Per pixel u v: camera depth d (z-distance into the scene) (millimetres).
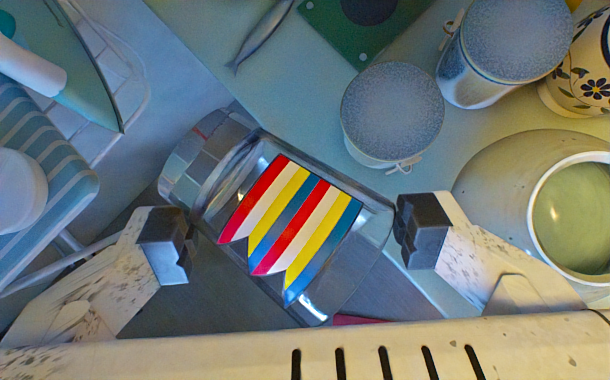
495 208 328
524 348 51
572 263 401
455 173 486
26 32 377
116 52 443
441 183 488
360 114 377
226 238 88
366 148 375
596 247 392
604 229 390
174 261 88
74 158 432
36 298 69
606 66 361
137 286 86
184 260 92
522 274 72
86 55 431
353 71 510
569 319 55
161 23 769
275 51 525
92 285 74
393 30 497
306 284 83
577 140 321
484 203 338
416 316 1210
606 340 51
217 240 91
